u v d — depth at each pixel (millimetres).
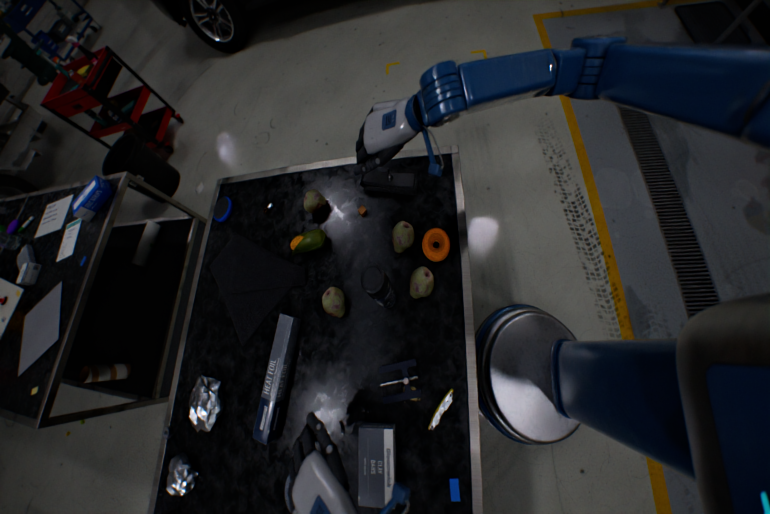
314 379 700
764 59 232
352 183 874
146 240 1620
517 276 1433
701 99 291
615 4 1906
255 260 852
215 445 695
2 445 1834
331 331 733
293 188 923
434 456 584
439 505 550
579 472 1088
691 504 954
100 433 1673
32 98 4210
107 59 1827
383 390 656
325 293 713
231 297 834
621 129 1563
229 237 921
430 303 701
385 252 773
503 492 1132
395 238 720
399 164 858
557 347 1011
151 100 2973
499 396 1038
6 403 924
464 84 405
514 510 1100
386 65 2186
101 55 1838
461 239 737
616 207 1421
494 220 1563
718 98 274
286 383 702
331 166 917
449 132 1830
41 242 1224
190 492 666
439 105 399
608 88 427
